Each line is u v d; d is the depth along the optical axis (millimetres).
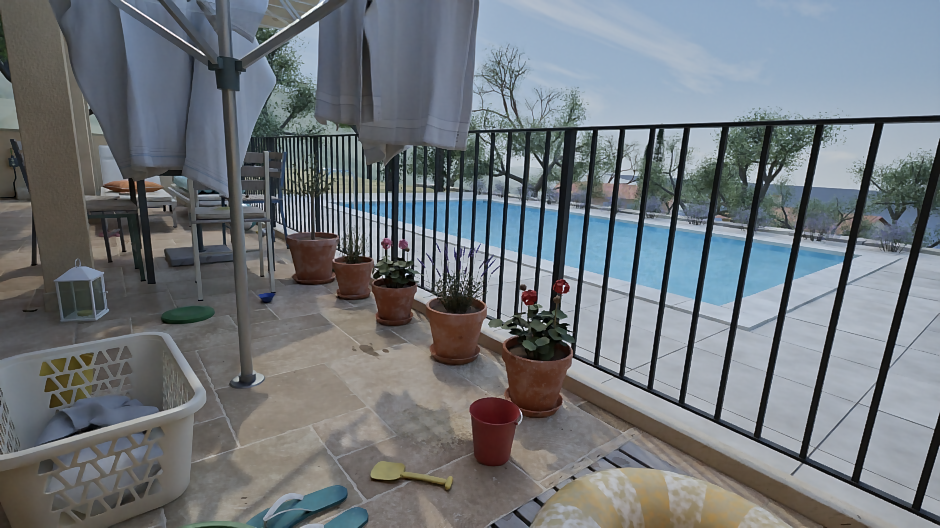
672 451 1434
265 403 1598
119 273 3106
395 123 1892
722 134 1273
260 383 1731
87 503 1040
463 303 2037
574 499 965
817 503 1161
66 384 1501
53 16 2156
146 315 2368
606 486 1008
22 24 2100
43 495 943
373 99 1698
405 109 1845
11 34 2085
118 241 4112
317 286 3020
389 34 1892
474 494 1210
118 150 1900
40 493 939
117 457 1016
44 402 1324
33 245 3176
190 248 3682
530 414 1579
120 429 983
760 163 1207
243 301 1664
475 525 1108
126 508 1061
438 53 1611
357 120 1751
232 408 1558
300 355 1987
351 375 1829
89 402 1343
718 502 980
